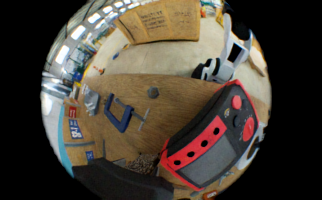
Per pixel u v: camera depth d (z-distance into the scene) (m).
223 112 0.065
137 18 0.789
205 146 0.063
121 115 0.224
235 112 0.056
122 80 0.263
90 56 4.067
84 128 0.302
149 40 1.407
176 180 0.107
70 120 0.243
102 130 0.246
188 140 0.078
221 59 0.266
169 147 0.100
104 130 0.241
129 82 0.246
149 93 0.190
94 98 0.326
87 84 0.462
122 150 0.191
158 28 1.031
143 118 0.181
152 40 1.393
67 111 0.278
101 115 0.267
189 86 0.174
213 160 0.051
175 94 0.182
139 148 0.175
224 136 0.057
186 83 0.179
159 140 0.165
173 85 0.190
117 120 0.214
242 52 0.103
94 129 0.274
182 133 0.111
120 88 0.256
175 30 0.990
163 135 0.166
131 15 0.709
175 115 0.169
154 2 0.415
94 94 0.337
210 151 0.059
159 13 0.662
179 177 0.056
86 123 0.330
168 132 0.164
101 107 0.279
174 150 0.080
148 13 0.679
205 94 0.155
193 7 0.349
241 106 0.052
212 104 0.096
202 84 0.163
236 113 0.055
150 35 1.260
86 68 3.492
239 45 0.090
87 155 0.168
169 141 0.126
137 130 0.192
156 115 0.185
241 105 0.052
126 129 0.205
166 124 0.171
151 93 0.206
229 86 0.076
